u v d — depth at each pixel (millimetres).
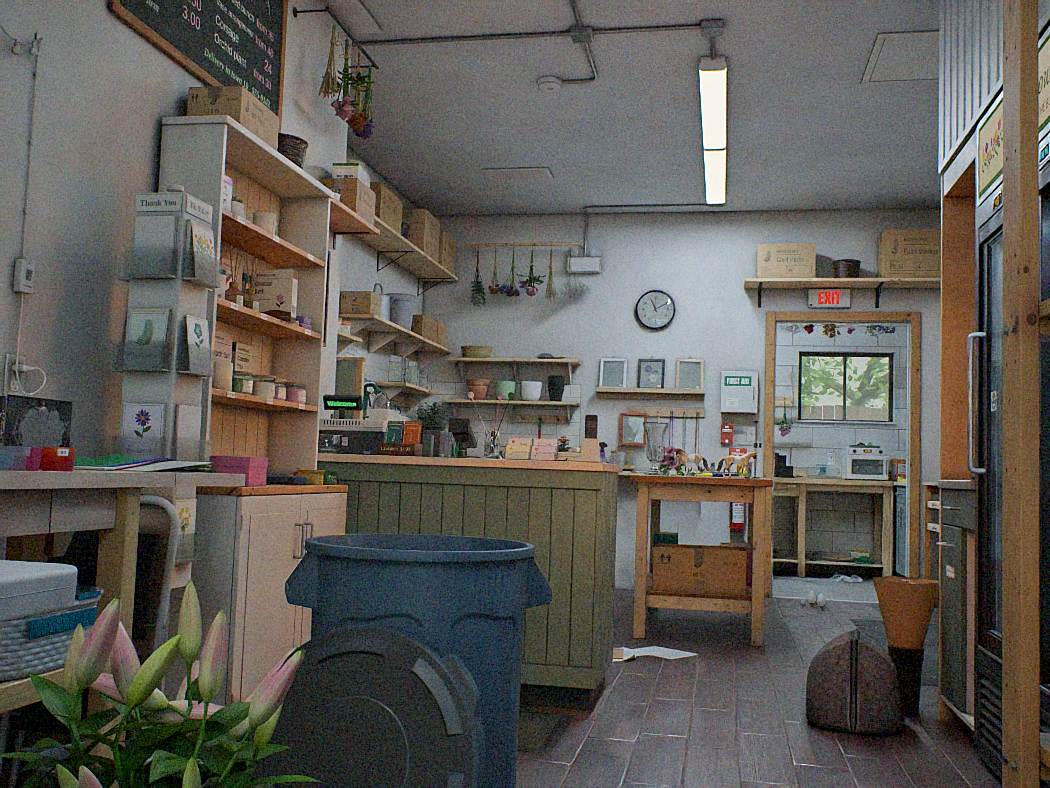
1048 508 2616
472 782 1935
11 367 2527
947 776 3026
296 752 2068
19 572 1167
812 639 5550
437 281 8159
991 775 3053
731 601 5299
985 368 3214
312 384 3895
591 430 3843
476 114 5825
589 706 3717
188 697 1529
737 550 5687
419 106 5729
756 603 5249
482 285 7905
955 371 3814
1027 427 1197
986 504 3167
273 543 3217
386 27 4712
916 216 7473
